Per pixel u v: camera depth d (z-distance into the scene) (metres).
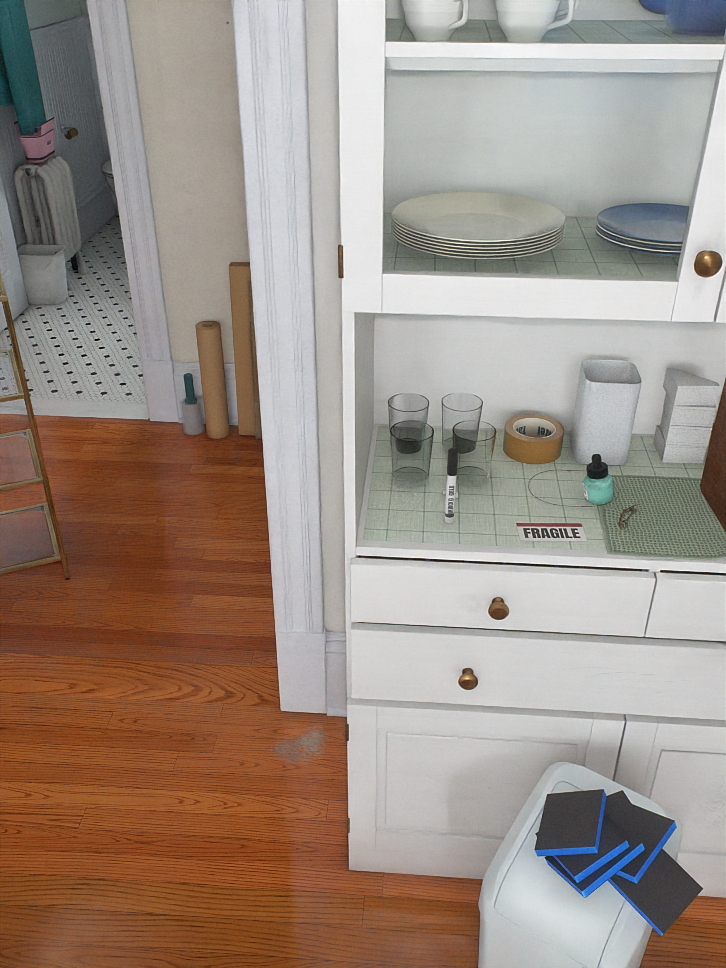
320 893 1.875
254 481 3.229
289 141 1.559
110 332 4.367
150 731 2.241
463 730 1.645
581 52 1.045
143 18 2.858
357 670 1.585
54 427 3.560
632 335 1.683
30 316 4.530
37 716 2.282
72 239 4.837
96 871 1.917
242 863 1.933
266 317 1.733
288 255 1.669
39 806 2.055
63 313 4.568
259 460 3.354
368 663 1.574
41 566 2.804
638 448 1.741
